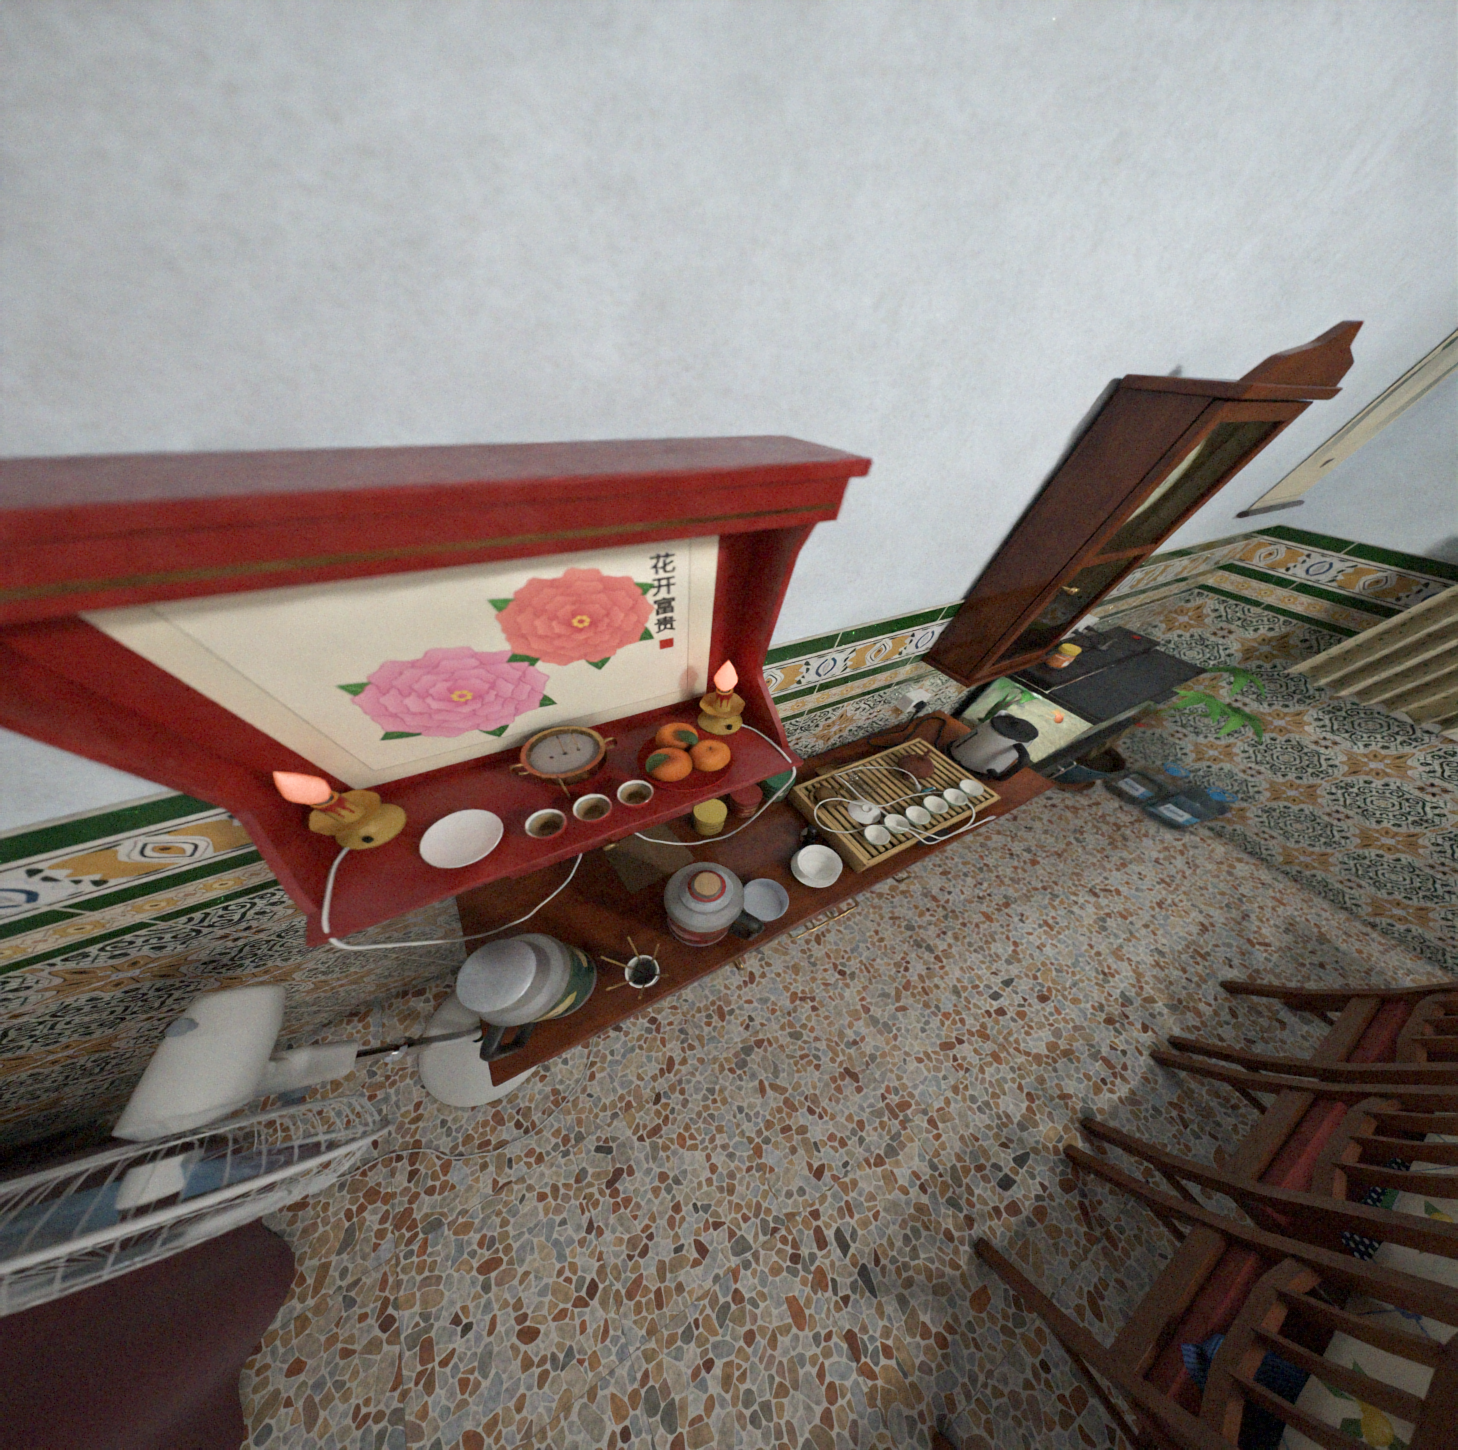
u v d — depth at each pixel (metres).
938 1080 1.289
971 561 0.802
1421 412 1.215
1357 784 1.597
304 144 0.209
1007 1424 0.879
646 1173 1.117
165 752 0.369
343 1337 0.917
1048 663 1.285
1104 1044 1.378
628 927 0.886
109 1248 0.776
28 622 0.288
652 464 0.299
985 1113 1.238
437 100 0.215
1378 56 0.395
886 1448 0.854
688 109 0.251
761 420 0.416
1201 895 1.785
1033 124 0.326
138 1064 0.959
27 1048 0.716
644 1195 1.088
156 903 0.574
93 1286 0.735
